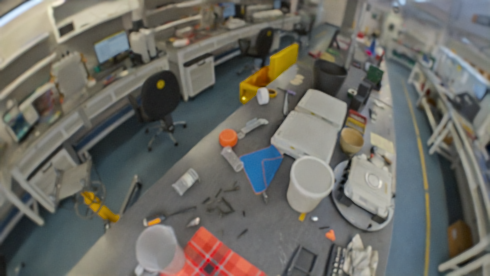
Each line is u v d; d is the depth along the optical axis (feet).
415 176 6.407
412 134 8.546
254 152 3.356
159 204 2.549
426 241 4.303
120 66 6.154
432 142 8.192
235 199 2.713
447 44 9.296
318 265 2.049
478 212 2.632
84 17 4.634
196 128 7.909
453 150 6.888
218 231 2.358
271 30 9.204
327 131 3.394
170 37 8.835
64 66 3.583
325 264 2.051
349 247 2.102
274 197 2.761
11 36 2.071
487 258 1.544
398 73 16.116
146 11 6.994
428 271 3.538
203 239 2.260
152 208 2.489
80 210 4.694
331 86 4.495
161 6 7.068
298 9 19.669
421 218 4.974
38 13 2.796
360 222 2.351
